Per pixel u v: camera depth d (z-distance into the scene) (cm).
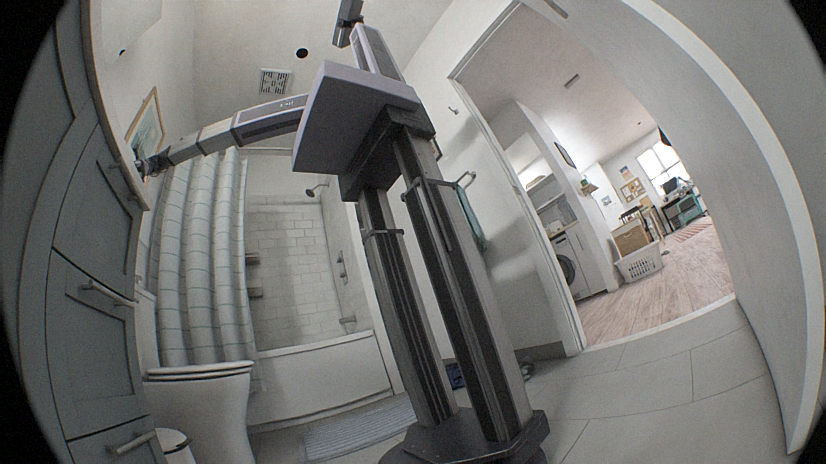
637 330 86.5
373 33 73.6
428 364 61.8
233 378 59.0
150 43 41.3
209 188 120.8
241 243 131.4
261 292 188.9
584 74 260.3
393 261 71.0
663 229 471.2
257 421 93.3
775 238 8.9
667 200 444.4
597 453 31.6
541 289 120.4
